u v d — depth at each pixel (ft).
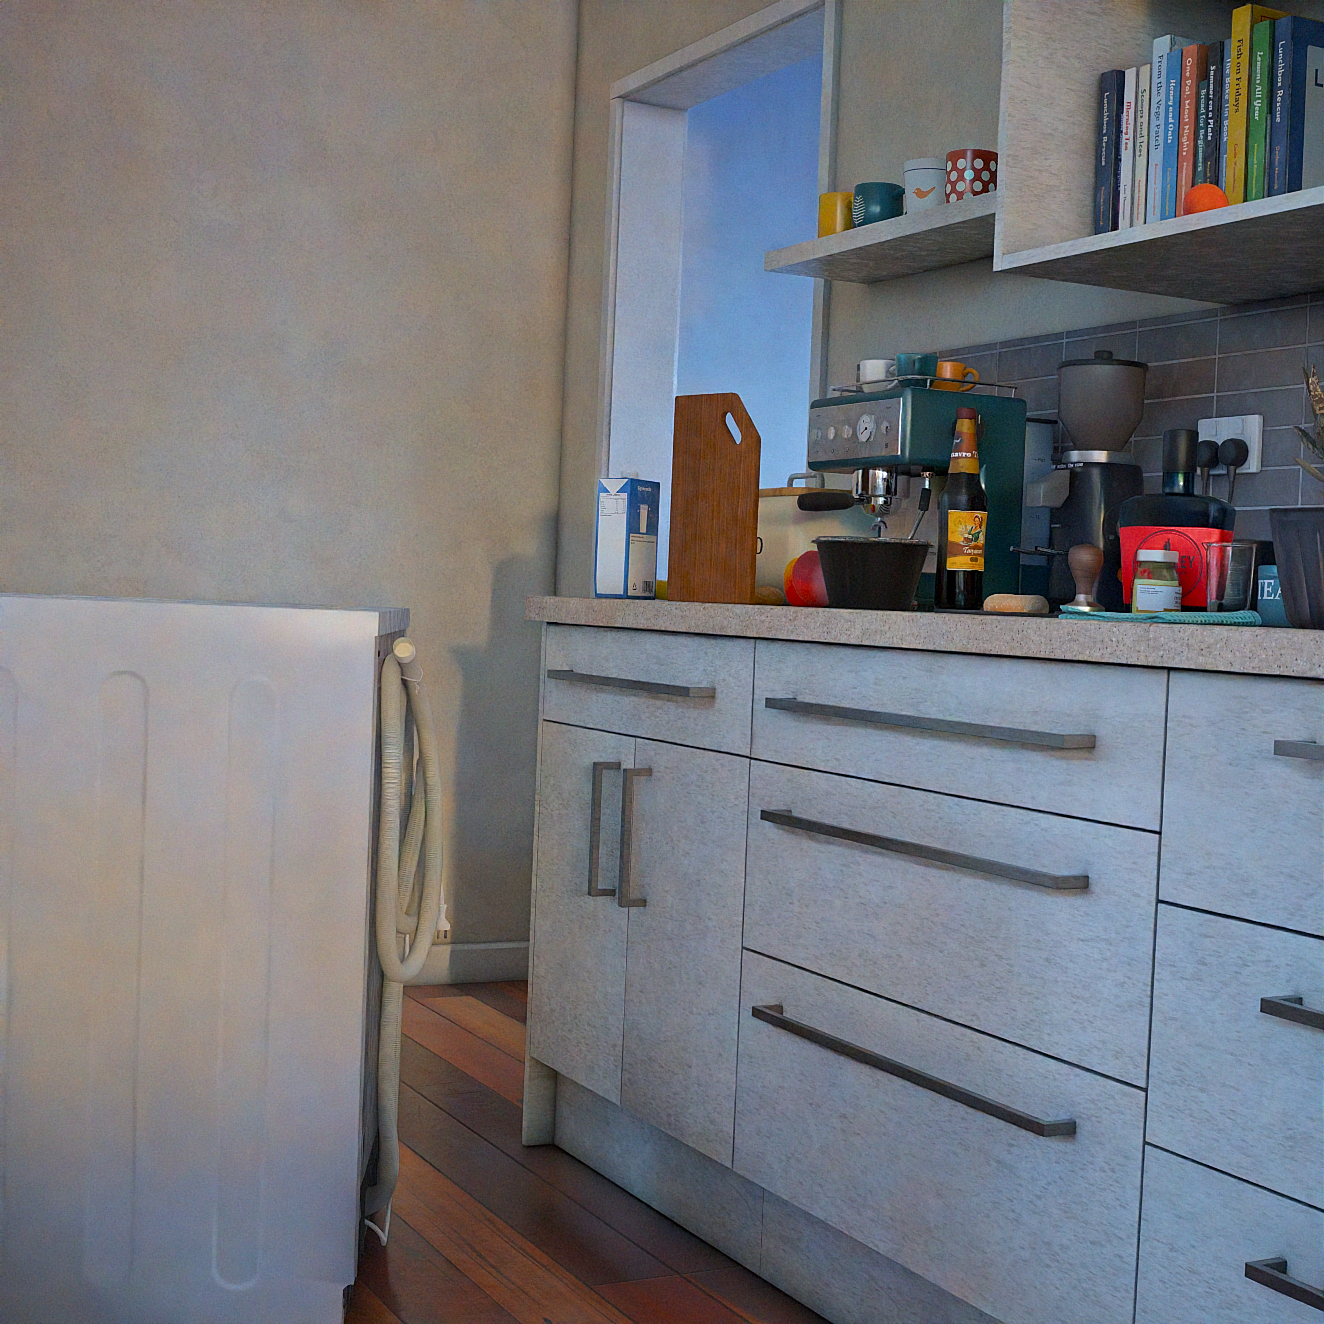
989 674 7.069
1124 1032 6.374
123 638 7.521
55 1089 7.554
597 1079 9.872
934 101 10.887
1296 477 8.378
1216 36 8.589
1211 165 7.668
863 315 11.482
